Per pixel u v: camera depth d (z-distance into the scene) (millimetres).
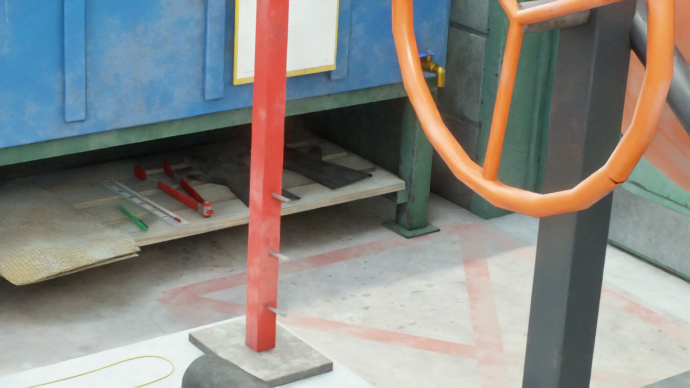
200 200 3013
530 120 3347
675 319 2937
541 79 3307
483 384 2646
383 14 3005
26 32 2559
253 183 1620
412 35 1506
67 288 2919
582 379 1554
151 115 2759
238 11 2759
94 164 3244
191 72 2780
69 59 2610
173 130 2822
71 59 2612
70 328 2762
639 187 3155
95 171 3181
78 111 2652
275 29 1551
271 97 1575
